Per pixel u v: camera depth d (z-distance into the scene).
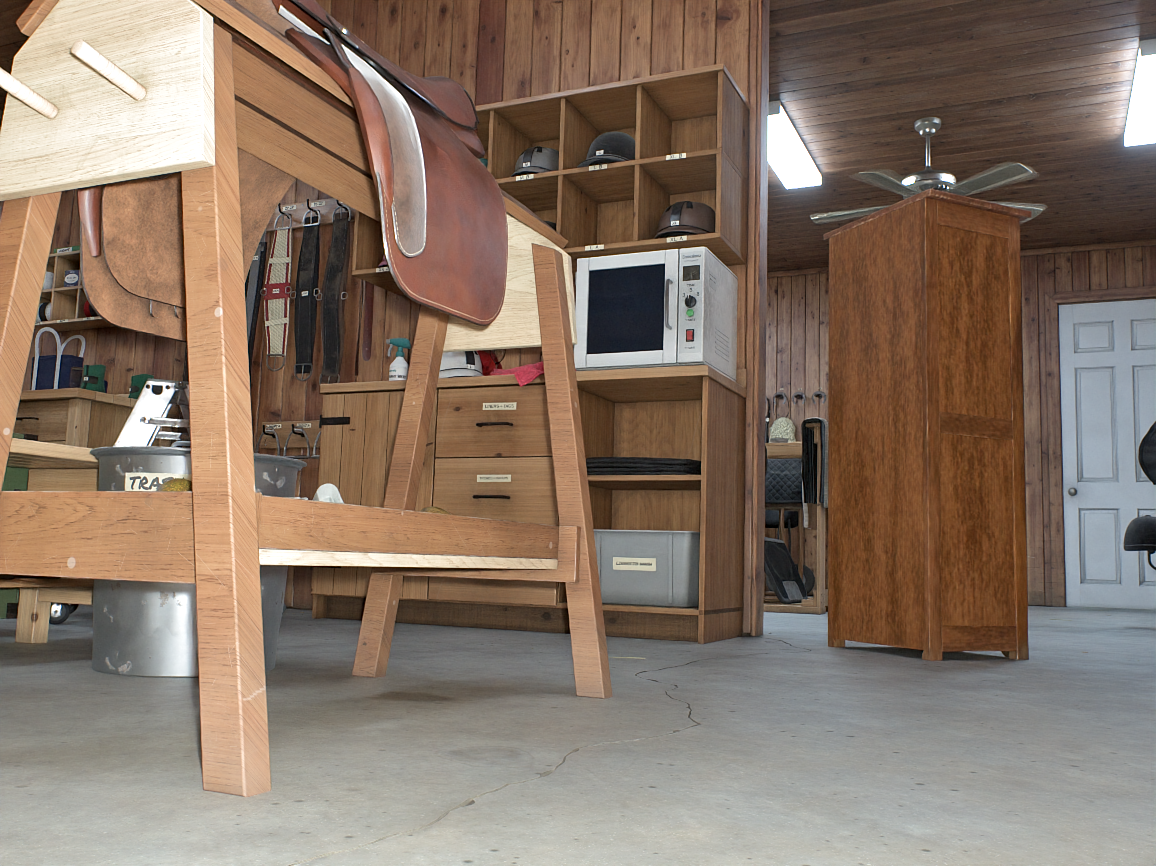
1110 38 5.261
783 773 1.210
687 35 3.938
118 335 4.991
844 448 3.230
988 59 5.516
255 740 1.032
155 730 1.359
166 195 1.573
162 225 1.576
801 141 6.600
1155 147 6.568
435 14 4.445
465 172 1.486
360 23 4.612
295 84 1.551
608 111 3.839
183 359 4.796
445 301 1.381
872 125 6.385
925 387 2.927
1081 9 5.001
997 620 2.951
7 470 2.661
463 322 2.083
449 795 1.043
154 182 1.548
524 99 3.792
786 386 9.411
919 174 6.137
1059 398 8.448
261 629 1.067
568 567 1.857
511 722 1.523
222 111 1.157
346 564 1.305
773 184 7.414
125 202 1.512
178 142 1.128
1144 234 8.229
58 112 1.216
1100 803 1.105
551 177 3.731
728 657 2.726
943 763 1.307
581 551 1.871
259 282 4.577
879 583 3.035
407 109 1.350
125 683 1.816
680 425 3.739
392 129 1.292
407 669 2.187
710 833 0.928
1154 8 4.970
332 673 2.070
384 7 4.566
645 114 3.646
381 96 1.311
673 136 3.896
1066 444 8.400
